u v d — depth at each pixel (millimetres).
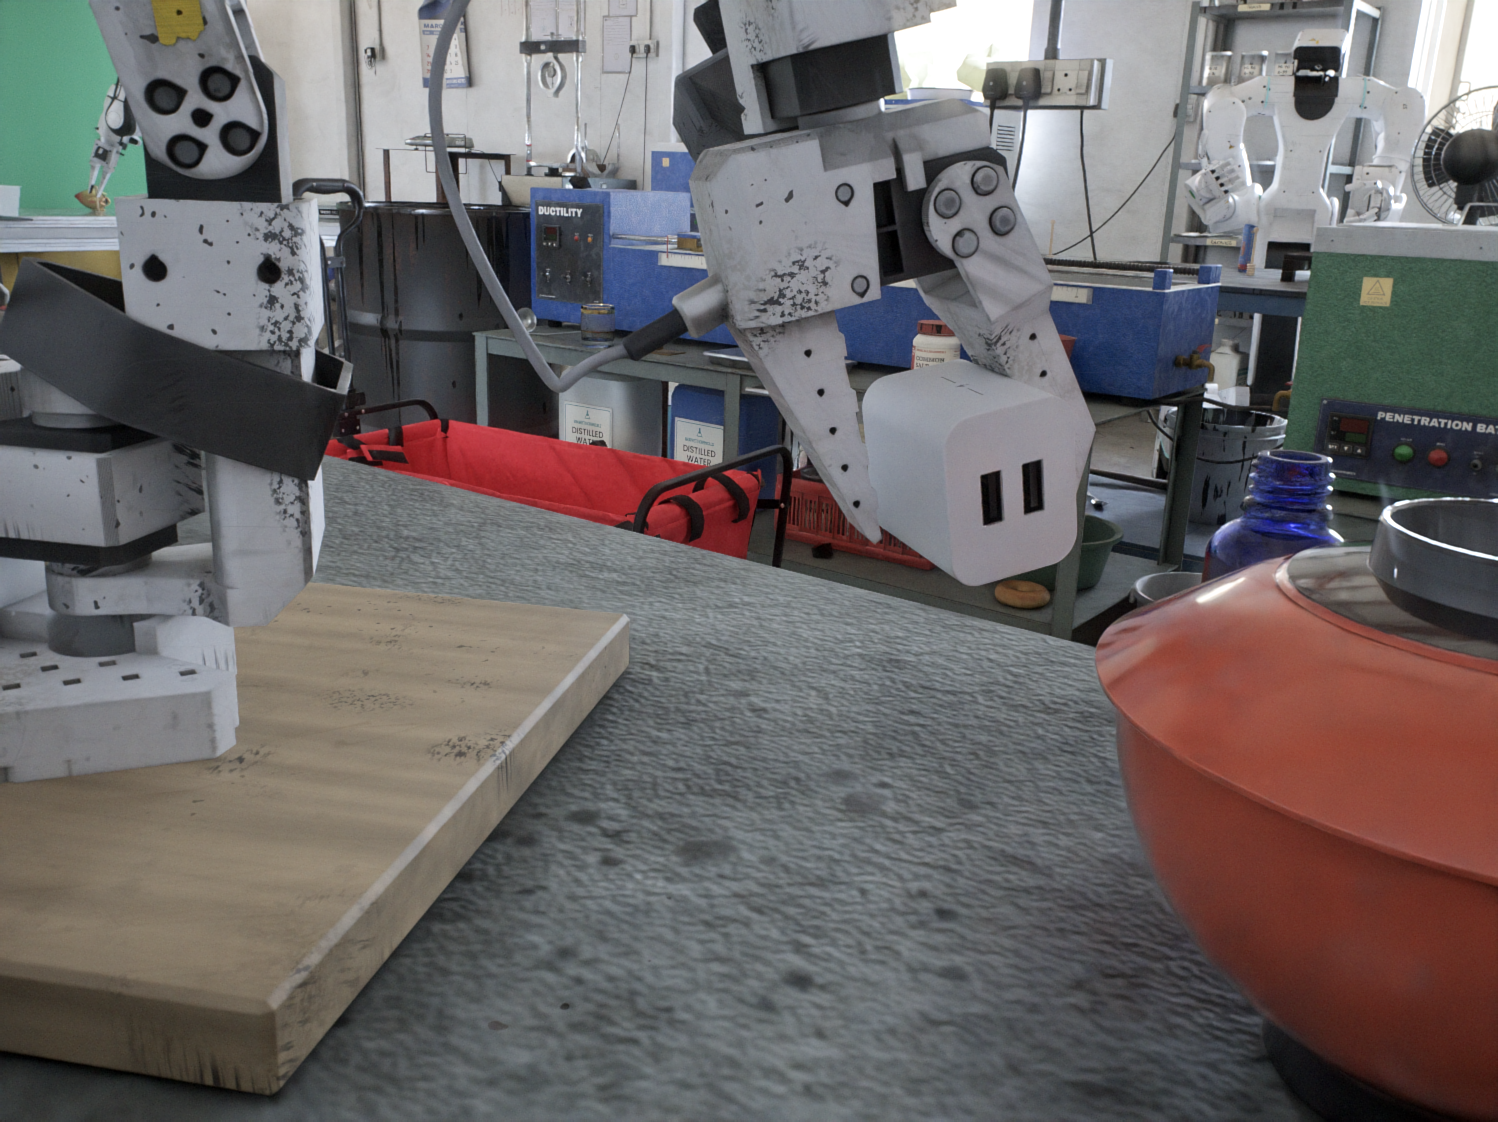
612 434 3182
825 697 359
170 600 281
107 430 271
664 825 286
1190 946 248
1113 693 194
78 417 269
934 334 2467
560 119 8114
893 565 2708
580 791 300
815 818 291
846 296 294
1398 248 1993
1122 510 3279
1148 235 6062
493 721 293
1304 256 2878
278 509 272
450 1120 196
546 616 362
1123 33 5952
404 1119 196
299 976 201
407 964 233
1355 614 182
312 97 9521
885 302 2681
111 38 238
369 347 3336
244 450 264
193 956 203
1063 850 282
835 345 304
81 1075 203
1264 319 3701
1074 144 6187
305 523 275
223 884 224
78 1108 196
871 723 343
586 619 361
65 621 295
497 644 340
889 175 289
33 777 258
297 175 9810
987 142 297
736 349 2844
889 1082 207
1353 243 2029
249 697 301
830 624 418
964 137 296
